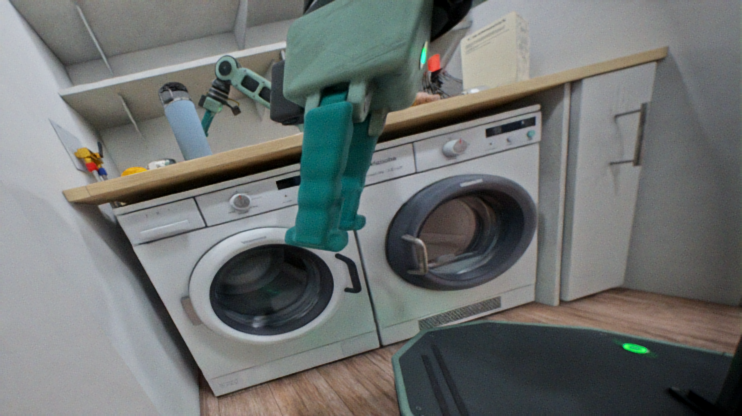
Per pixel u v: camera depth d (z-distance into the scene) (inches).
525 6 27.02
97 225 21.61
